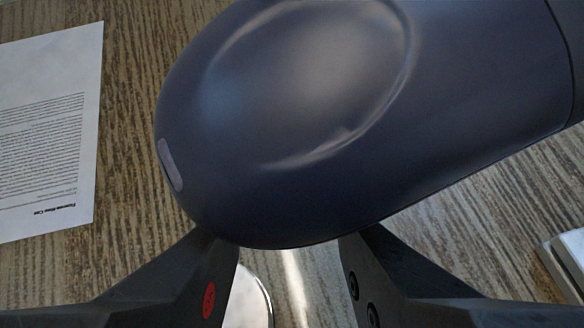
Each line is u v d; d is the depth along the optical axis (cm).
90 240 35.9
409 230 32.9
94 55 47.5
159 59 45.9
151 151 39.8
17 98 45.6
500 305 5.7
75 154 40.8
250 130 7.5
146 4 51.0
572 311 5.1
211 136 7.8
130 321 5.6
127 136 41.1
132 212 36.8
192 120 8.0
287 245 8.2
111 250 35.2
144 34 48.3
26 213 38.1
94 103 43.8
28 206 38.4
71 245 35.9
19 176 40.3
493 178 34.2
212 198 7.9
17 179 40.1
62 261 35.3
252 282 28.8
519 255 31.0
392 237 9.4
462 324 5.3
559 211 32.2
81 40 49.1
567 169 33.8
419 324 6.6
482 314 5.0
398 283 7.6
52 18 51.8
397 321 7.6
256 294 28.4
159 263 8.4
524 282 30.0
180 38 47.2
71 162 40.3
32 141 42.3
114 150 40.5
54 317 5.0
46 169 40.3
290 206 7.5
